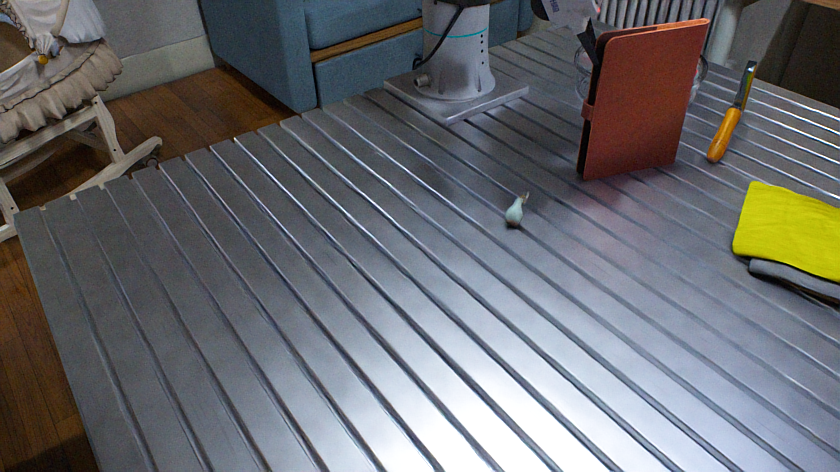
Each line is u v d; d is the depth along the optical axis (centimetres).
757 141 106.9
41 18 182.4
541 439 64.5
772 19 221.6
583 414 66.6
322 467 64.3
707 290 80.0
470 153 107.3
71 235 93.9
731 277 81.7
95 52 207.9
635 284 81.4
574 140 109.3
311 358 73.9
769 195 91.9
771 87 121.7
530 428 65.5
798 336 73.7
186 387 71.3
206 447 65.2
